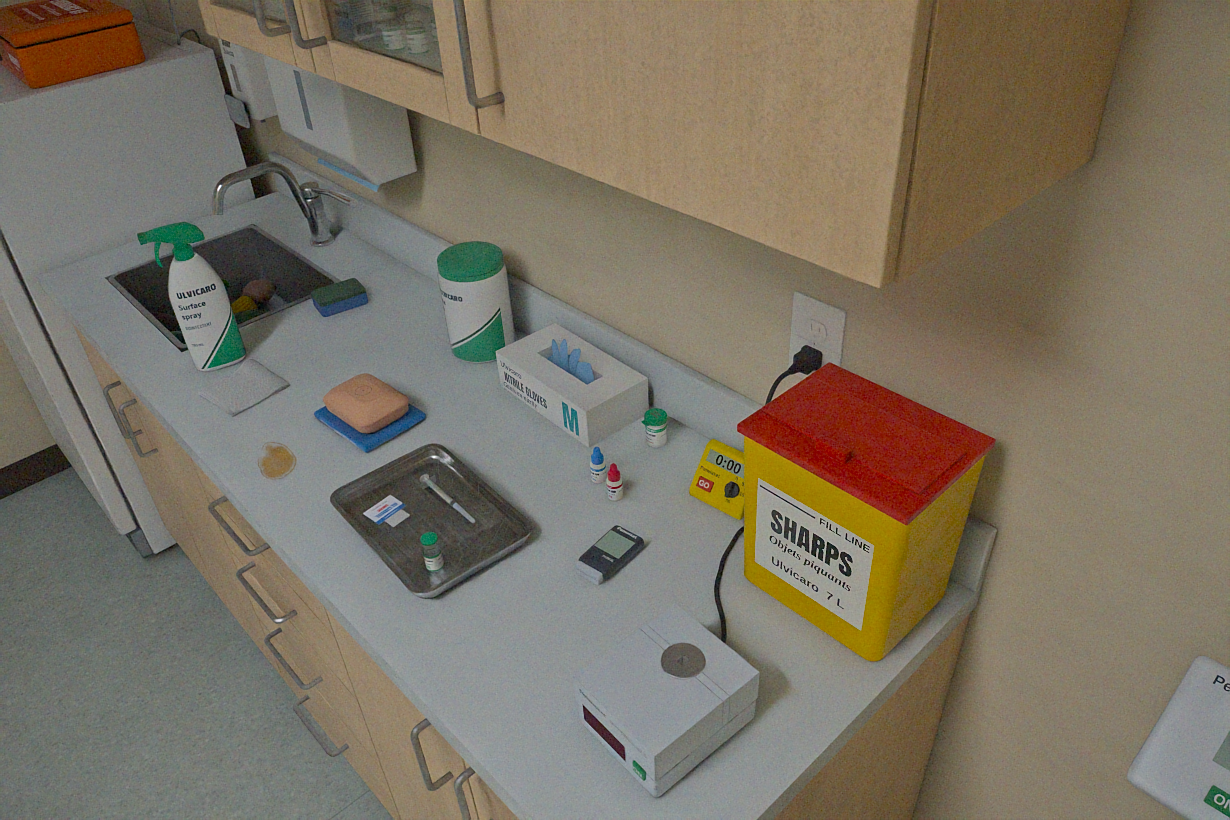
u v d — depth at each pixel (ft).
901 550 3.109
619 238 4.582
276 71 5.528
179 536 7.589
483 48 2.843
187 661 7.373
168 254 6.688
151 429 6.130
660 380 4.742
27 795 6.439
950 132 2.035
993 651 3.919
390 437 4.751
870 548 3.186
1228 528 2.899
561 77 2.630
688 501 4.295
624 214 4.471
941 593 3.683
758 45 2.073
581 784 3.160
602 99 2.543
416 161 5.754
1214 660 2.864
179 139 6.924
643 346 4.780
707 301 4.302
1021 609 3.700
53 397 7.059
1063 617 3.557
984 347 3.292
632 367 4.878
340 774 6.498
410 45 3.681
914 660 3.546
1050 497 3.361
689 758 3.104
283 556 4.226
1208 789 2.714
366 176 5.422
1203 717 2.796
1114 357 2.941
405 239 6.198
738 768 3.180
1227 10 2.294
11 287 6.530
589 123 2.629
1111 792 3.762
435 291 6.041
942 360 3.455
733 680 3.145
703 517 4.204
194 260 5.037
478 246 5.183
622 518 4.224
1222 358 2.687
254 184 8.087
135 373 5.415
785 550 3.563
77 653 7.481
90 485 7.996
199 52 6.770
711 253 4.138
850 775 3.665
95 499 8.305
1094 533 3.286
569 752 3.263
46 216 6.501
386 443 4.757
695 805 3.077
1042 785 4.051
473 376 5.217
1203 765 2.745
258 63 6.508
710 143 2.316
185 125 6.912
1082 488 3.243
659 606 3.790
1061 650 3.636
